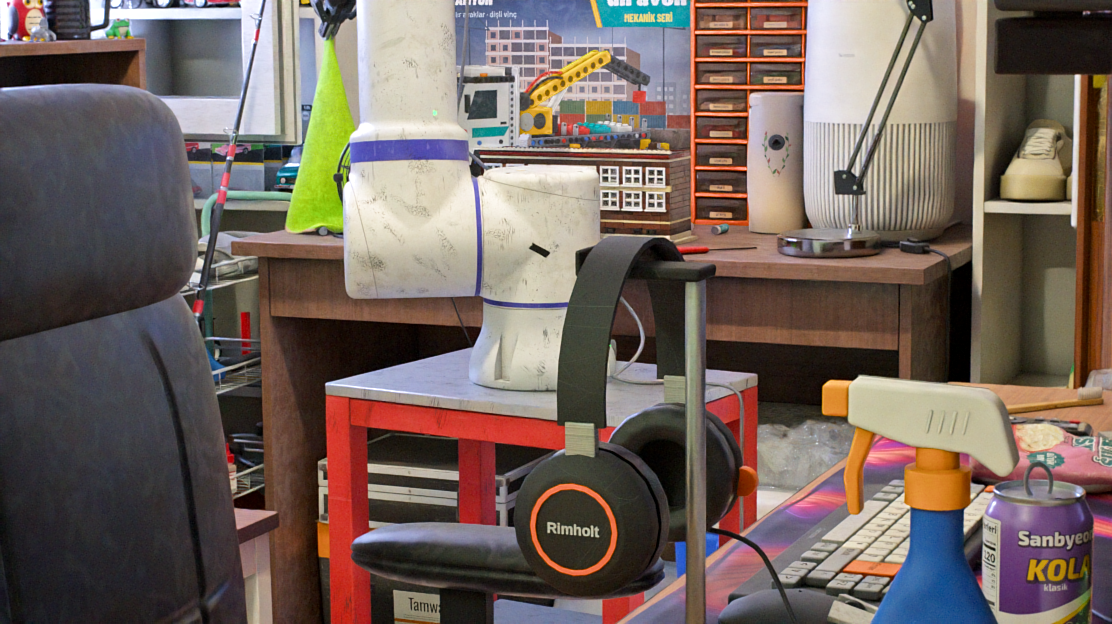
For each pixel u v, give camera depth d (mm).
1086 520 1314
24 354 1620
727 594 1533
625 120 3900
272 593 3757
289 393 3762
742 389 2963
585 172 2900
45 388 1632
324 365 3872
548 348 2885
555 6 3923
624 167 3523
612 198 3541
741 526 2920
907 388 1095
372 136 2862
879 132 3348
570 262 2887
